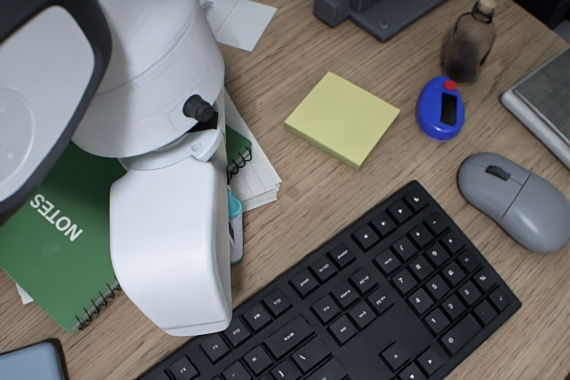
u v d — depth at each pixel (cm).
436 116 50.2
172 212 29.4
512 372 44.1
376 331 44.0
